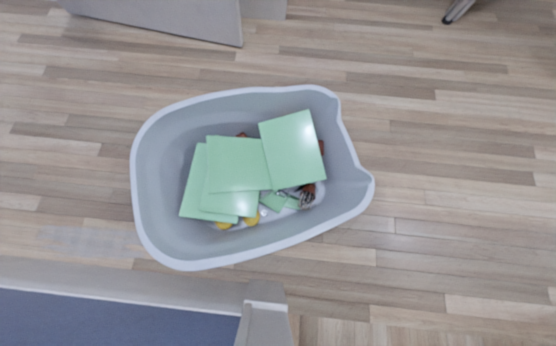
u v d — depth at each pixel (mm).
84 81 804
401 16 907
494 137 741
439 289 601
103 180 691
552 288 602
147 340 318
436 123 756
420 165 709
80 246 631
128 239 638
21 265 548
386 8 920
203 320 394
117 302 428
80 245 631
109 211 662
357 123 756
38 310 368
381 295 596
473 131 747
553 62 838
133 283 507
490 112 770
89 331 324
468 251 631
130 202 670
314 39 868
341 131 551
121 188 684
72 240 636
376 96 788
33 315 351
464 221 656
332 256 625
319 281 606
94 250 627
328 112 582
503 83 807
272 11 861
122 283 500
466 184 691
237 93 514
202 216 533
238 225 647
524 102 783
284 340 330
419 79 811
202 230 584
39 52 844
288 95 558
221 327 376
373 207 668
